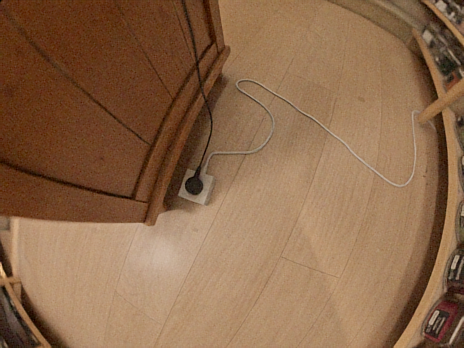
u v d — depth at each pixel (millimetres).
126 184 256
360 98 493
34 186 89
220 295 387
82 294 383
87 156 164
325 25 601
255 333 354
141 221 306
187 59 299
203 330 362
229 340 351
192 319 371
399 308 320
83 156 158
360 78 515
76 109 128
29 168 85
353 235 401
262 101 500
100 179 195
